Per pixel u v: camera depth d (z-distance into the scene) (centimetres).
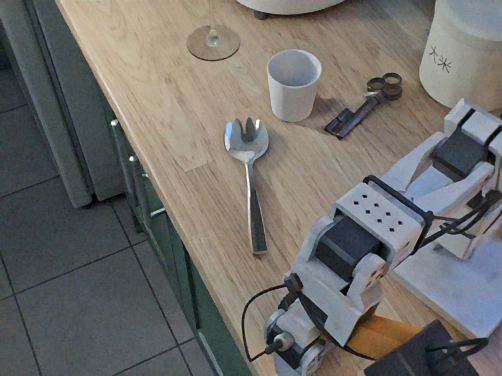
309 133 85.4
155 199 118.8
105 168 168.8
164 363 155.6
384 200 46.2
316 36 95.8
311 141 84.6
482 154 50.7
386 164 82.3
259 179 81.3
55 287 167.4
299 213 78.3
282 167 82.3
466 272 71.6
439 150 51.7
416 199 47.7
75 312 163.4
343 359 68.0
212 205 79.2
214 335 121.4
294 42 95.1
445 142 51.8
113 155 166.6
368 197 46.2
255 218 76.8
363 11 98.7
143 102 88.9
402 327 46.3
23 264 171.4
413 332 45.6
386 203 46.0
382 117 86.7
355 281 44.0
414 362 42.7
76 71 141.9
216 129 86.0
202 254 75.3
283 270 74.0
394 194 46.6
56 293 166.4
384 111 87.3
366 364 67.7
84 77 144.0
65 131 153.4
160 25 97.6
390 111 87.3
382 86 89.9
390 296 72.0
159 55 94.0
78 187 169.6
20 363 156.3
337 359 68.0
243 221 77.8
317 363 49.6
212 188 80.6
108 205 181.5
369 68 91.9
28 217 179.6
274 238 76.4
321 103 88.3
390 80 90.5
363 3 99.7
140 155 85.5
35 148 193.4
